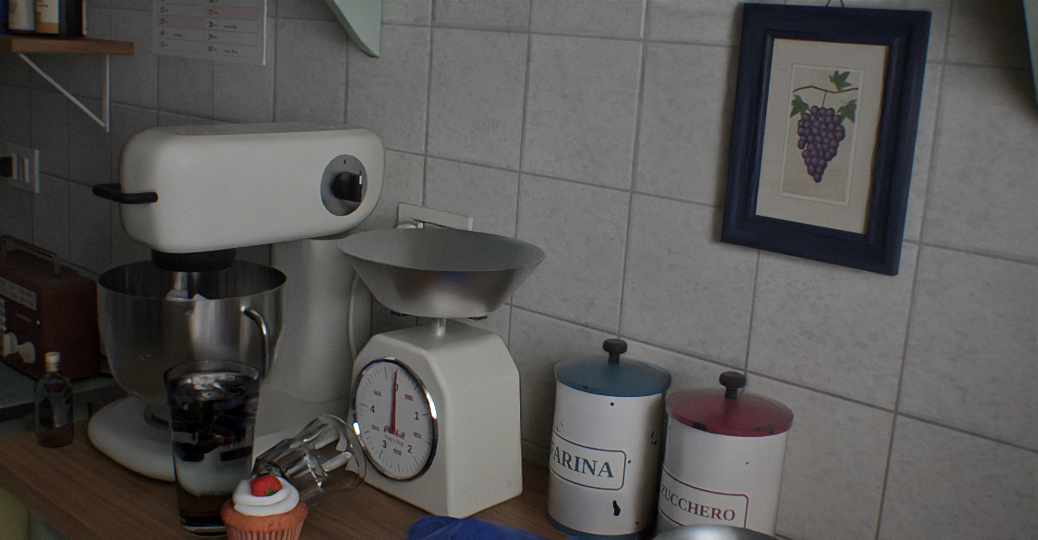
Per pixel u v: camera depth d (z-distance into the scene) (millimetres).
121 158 1100
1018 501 871
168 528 994
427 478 1058
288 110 1443
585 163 1126
